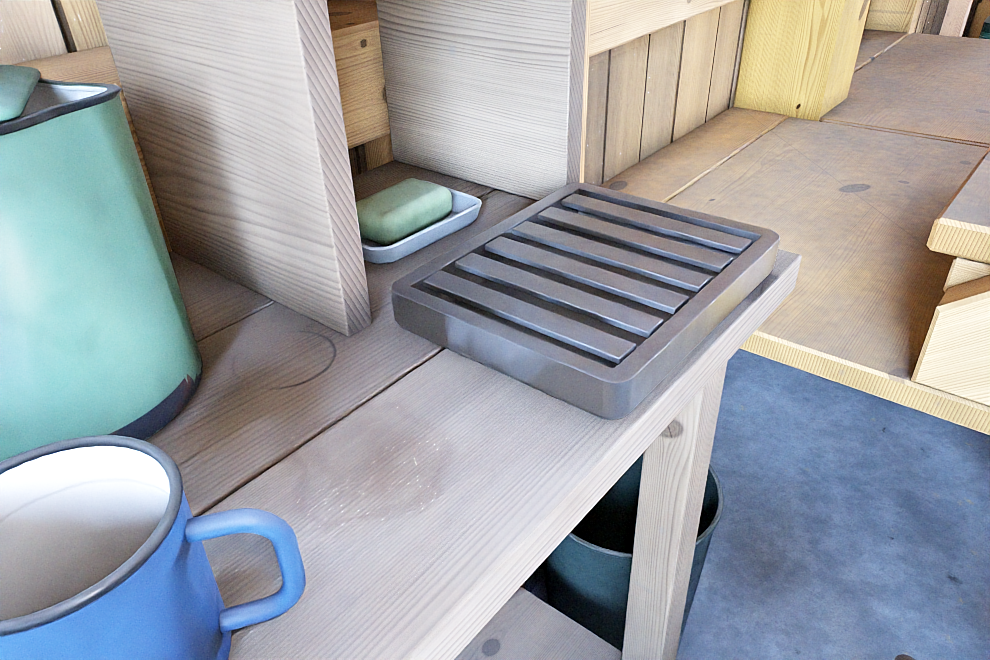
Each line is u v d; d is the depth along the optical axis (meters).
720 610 1.221
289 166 0.435
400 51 0.677
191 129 0.488
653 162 1.476
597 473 0.377
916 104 1.714
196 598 0.261
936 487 1.433
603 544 1.262
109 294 0.371
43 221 0.339
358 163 0.918
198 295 0.534
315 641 0.296
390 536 0.340
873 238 1.167
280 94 0.410
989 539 1.326
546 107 0.602
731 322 0.479
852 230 1.193
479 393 0.426
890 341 0.932
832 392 1.684
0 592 0.276
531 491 0.360
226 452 0.392
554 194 0.588
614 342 0.412
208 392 0.436
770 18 1.627
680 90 1.533
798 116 1.681
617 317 0.434
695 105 1.613
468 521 0.346
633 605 0.755
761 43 1.662
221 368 0.456
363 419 0.410
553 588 1.093
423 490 0.363
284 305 0.516
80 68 0.576
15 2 0.588
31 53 0.607
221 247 0.536
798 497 1.422
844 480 1.455
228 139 0.465
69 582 0.302
